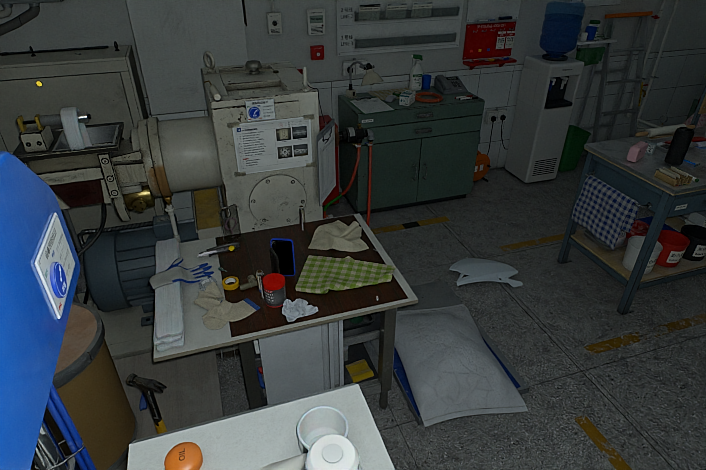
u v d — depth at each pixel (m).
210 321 1.594
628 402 2.187
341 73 3.439
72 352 1.540
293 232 2.064
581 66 3.594
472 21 3.529
